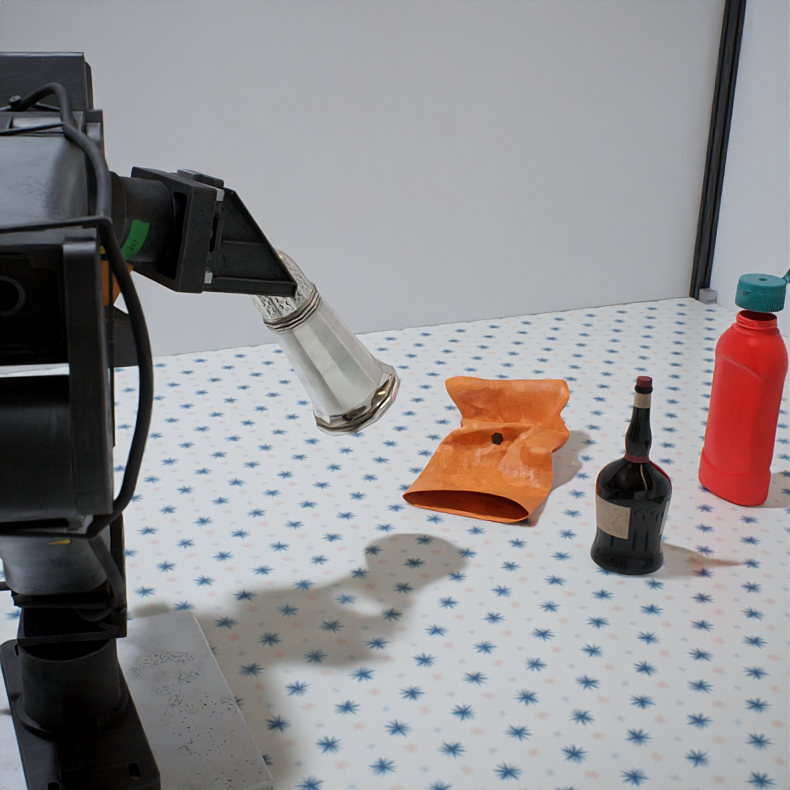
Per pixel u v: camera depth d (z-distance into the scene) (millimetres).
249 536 1058
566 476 1185
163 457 1201
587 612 958
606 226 1644
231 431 1263
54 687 757
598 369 1459
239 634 917
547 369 1455
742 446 1117
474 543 1056
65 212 585
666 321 1635
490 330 1582
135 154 1366
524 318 1631
